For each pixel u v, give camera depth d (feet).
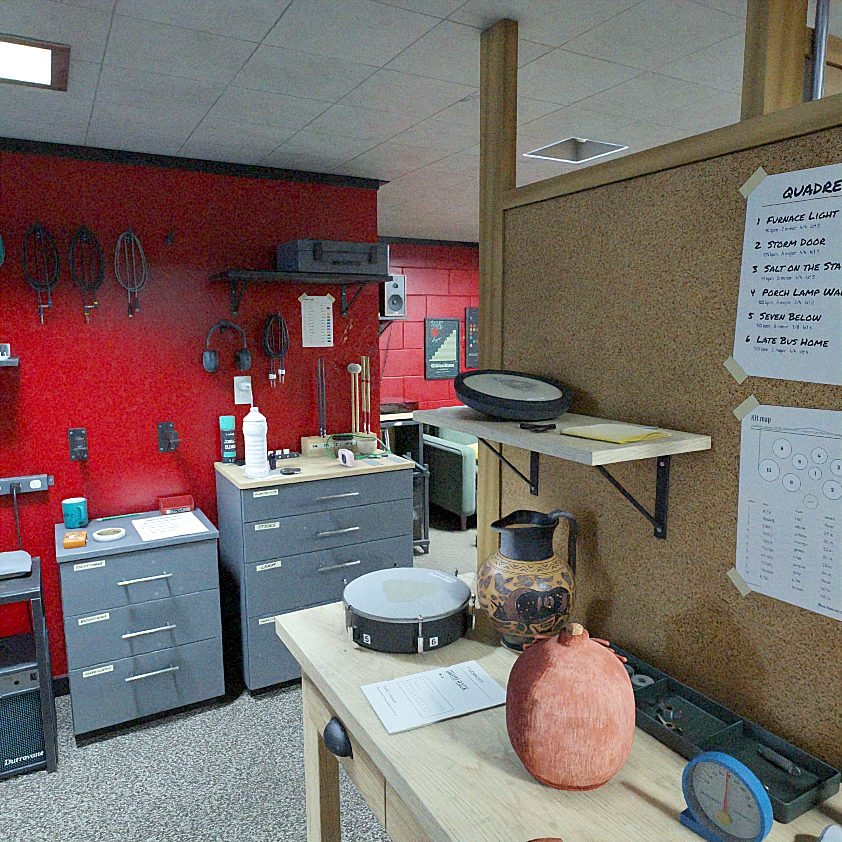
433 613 4.021
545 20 4.599
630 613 3.979
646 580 3.850
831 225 2.801
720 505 3.380
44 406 7.889
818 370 2.894
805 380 2.947
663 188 3.537
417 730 3.274
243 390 9.009
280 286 9.104
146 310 8.309
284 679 8.321
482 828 2.636
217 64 5.342
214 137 7.411
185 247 8.443
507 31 4.579
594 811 2.724
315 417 9.591
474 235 15.726
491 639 4.215
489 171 4.830
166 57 5.198
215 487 9.005
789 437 3.032
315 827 4.569
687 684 3.649
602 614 4.189
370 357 9.903
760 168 3.053
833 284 2.813
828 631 2.947
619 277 3.853
